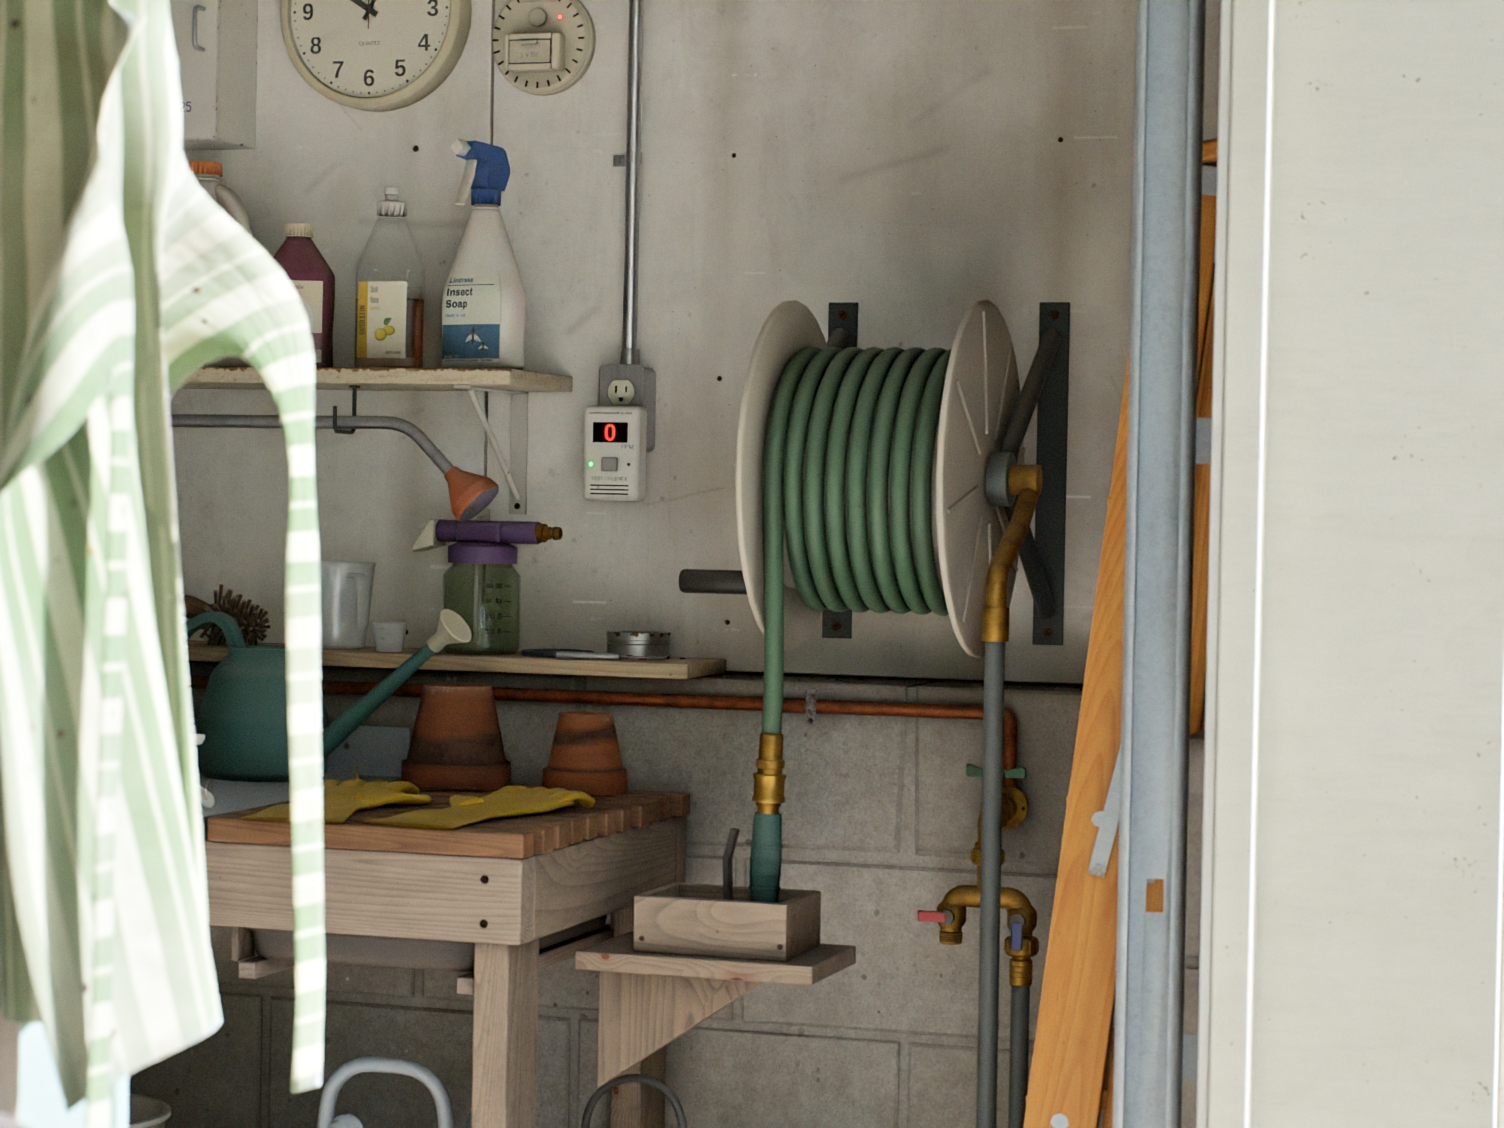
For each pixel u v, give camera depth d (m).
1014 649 3.659
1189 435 2.698
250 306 1.860
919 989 3.595
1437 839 2.583
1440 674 2.581
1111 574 2.966
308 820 1.886
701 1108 3.677
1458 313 2.573
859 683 3.628
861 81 3.708
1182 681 2.701
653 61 3.787
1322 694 2.610
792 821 3.639
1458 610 2.576
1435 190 2.578
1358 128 2.596
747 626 3.758
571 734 3.587
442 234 3.874
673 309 3.782
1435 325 2.579
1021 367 3.653
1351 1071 2.606
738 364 3.758
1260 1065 2.629
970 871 3.577
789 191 3.736
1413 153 2.583
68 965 1.608
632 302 3.767
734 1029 3.668
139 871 1.645
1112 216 3.618
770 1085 3.651
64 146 1.662
